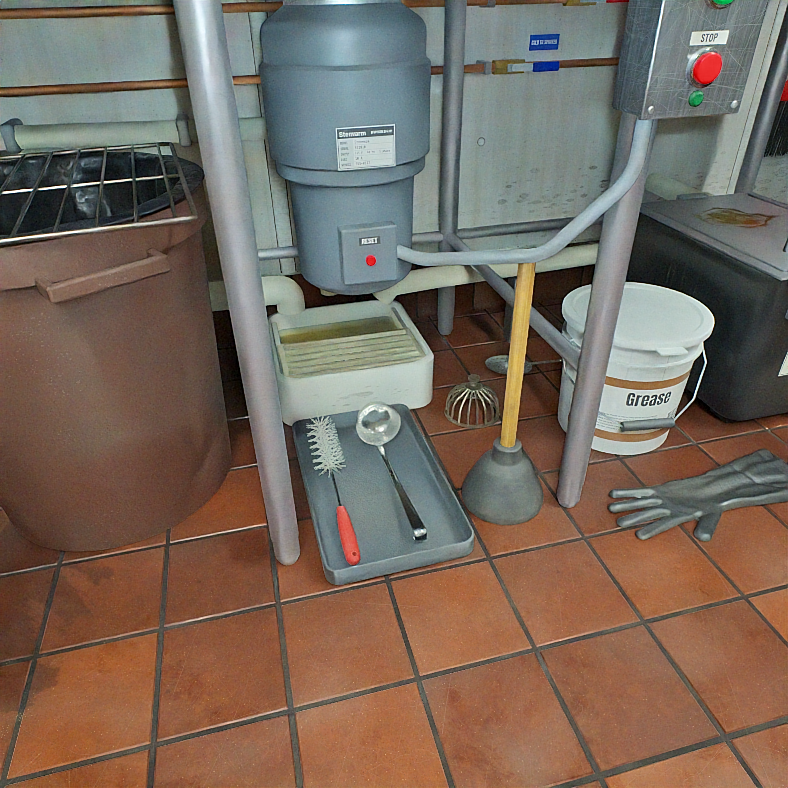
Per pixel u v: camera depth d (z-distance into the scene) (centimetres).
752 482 104.1
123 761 68.4
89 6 107.9
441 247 140.1
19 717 73.0
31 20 110.5
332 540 95.0
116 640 81.6
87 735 70.9
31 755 69.1
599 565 90.2
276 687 75.3
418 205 146.7
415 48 75.3
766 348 105.5
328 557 92.1
